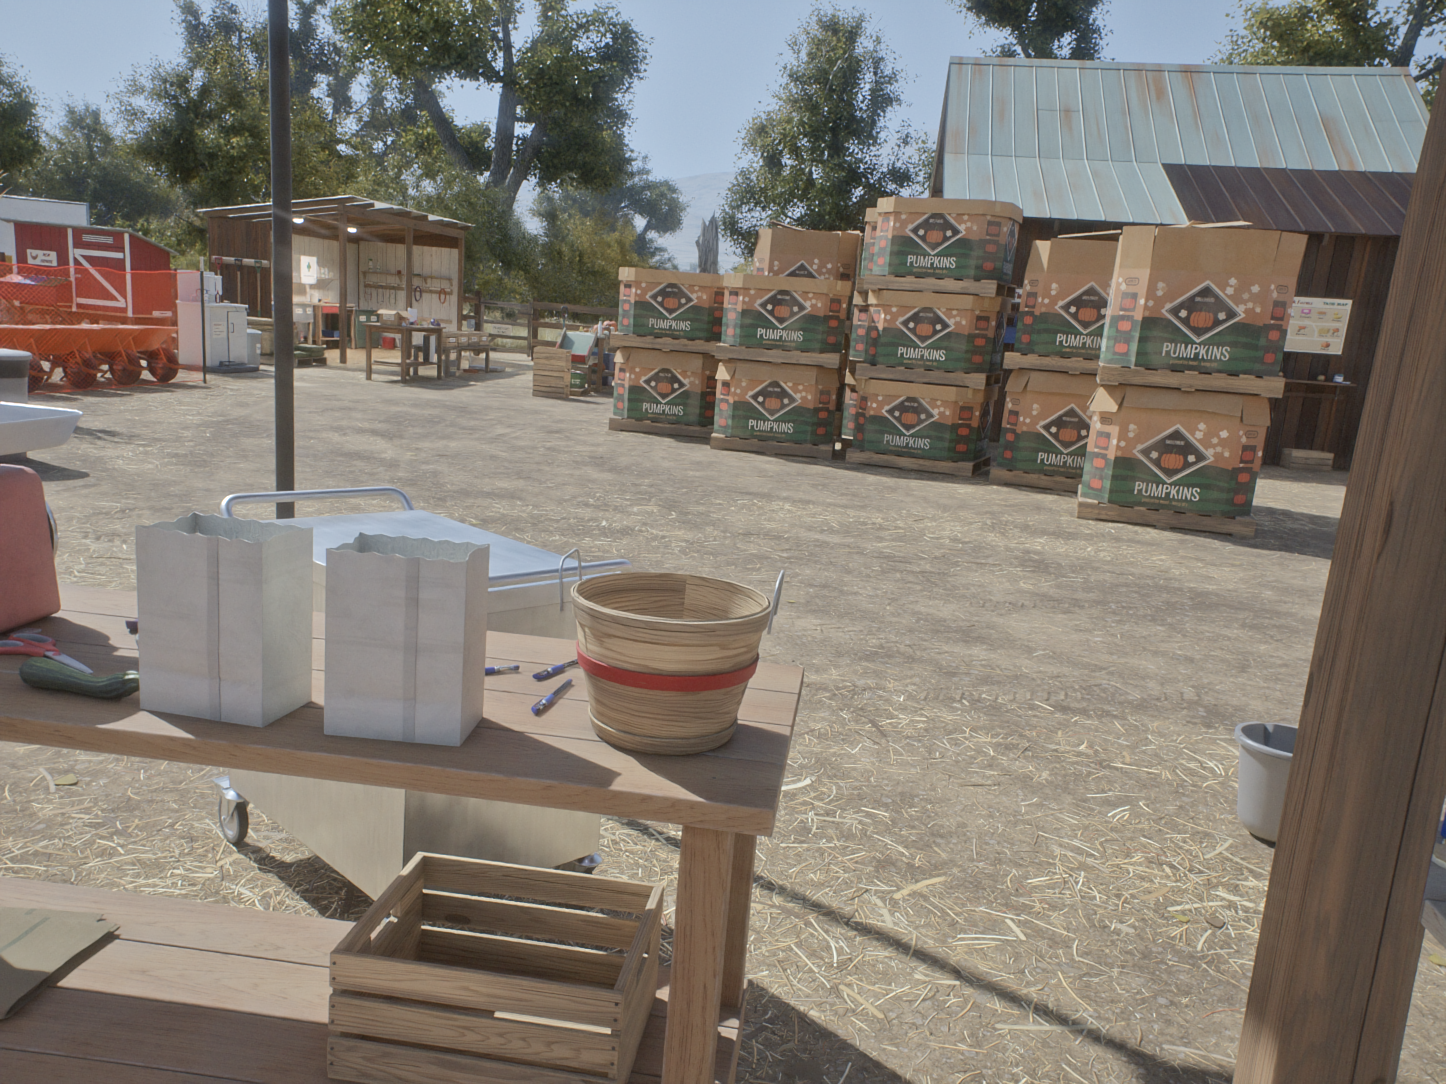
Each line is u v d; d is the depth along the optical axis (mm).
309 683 1577
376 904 1801
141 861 2798
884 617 5568
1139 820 3464
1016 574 6790
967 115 16474
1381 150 15458
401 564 1417
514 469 9340
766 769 1464
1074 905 2920
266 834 2967
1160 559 7582
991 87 16978
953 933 2736
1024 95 16815
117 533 6088
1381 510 1078
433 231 22352
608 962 1958
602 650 1454
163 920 2093
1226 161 15418
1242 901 3021
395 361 16666
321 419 11562
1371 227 13457
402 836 2282
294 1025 1828
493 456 9978
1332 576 1168
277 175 3777
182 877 2737
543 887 1947
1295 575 7403
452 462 9441
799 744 3836
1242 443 8622
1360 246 13599
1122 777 3788
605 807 1378
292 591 1519
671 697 1443
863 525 8025
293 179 42841
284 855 2867
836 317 11404
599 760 1452
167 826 2977
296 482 7965
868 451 11324
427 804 2301
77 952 1960
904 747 3887
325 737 1465
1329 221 13628
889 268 10940
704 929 1422
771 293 11329
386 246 24255
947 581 6459
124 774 3259
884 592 6083
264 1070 1724
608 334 18150
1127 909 2924
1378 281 13647
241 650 1467
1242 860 3258
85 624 1849
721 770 1450
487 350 19805
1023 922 2815
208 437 9725
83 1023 1806
